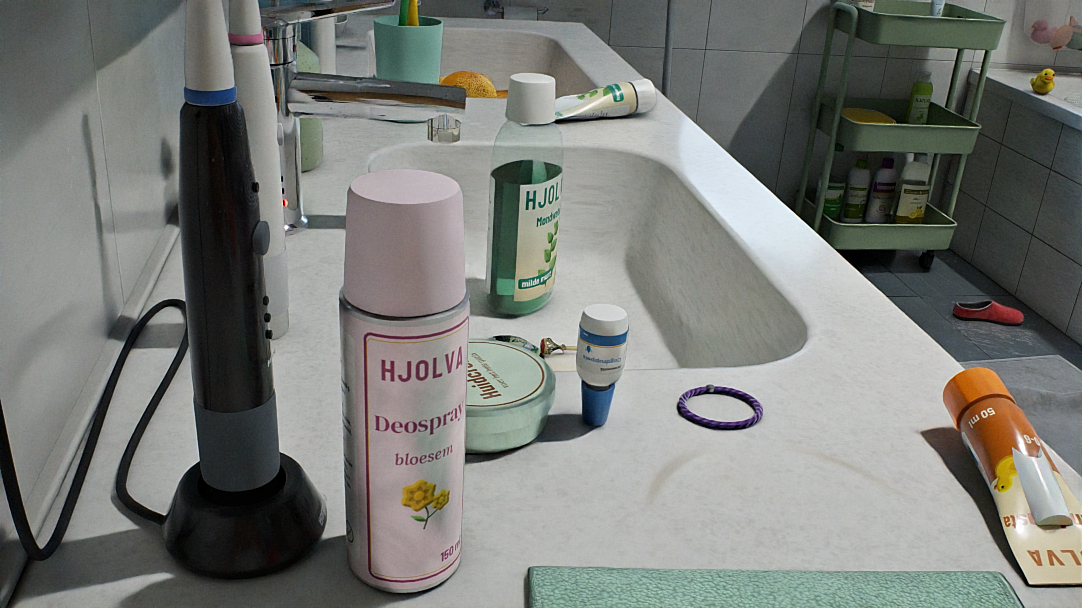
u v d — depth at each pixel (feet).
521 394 1.554
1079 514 1.431
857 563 1.360
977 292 9.630
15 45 1.307
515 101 2.647
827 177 9.561
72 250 1.562
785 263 2.361
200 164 1.077
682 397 1.723
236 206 1.105
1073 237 8.737
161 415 1.587
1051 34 9.754
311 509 1.309
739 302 2.410
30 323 1.364
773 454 1.600
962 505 1.500
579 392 1.743
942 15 9.818
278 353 1.800
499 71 5.090
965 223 10.395
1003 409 1.553
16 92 1.312
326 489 1.439
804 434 1.661
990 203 9.954
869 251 10.463
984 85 9.938
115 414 1.580
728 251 2.527
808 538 1.405
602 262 3.197
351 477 1.198
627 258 3.161
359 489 1.193
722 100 9.951
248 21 1.603
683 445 1.608
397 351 1.093
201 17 1.028
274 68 2.155
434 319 1.090
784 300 2.199
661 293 2.877
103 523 1.333
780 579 1.287
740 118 10.066
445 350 1.117
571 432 1.623
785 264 2.355
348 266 1.093
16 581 1.203
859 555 1.377
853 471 1.568
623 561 1.336
